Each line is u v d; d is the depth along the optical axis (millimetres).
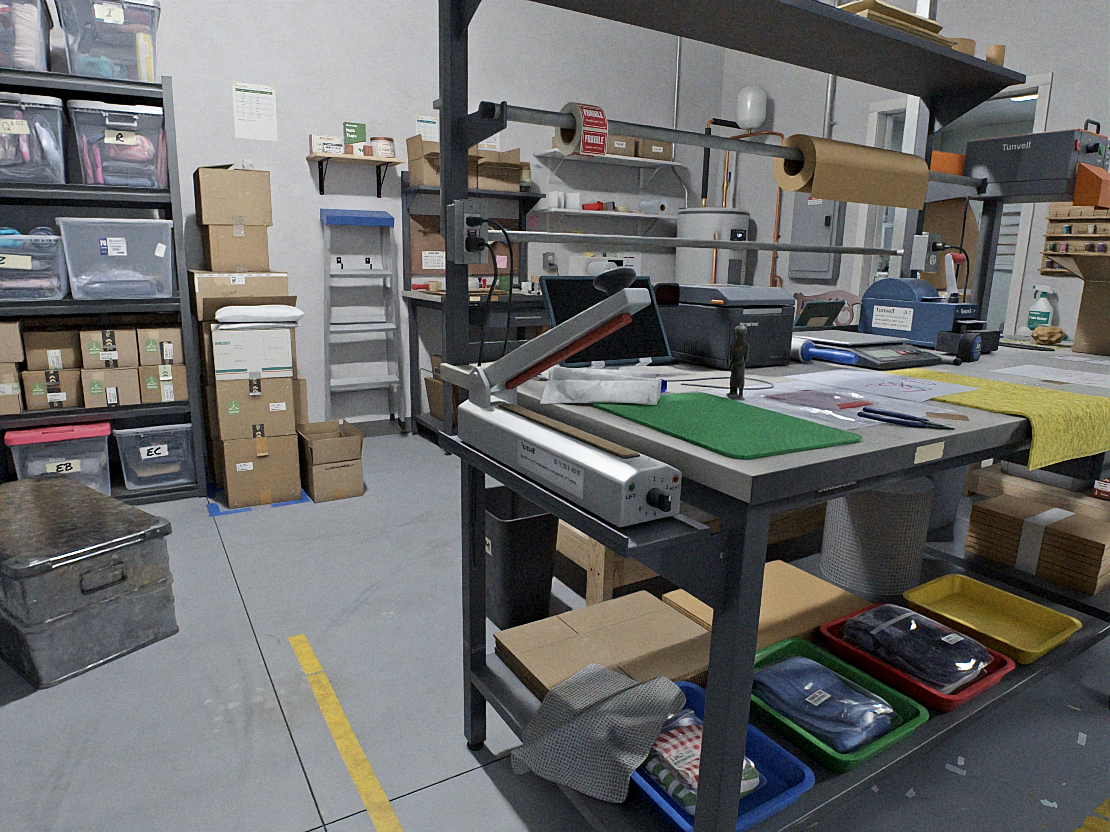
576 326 843
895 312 1930
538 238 1516
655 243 1684
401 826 1380
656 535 759
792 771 1199
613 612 1709
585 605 2299
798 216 4654
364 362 4240
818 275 4579
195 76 3471
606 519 784
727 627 827
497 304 3957
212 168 3196
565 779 1218
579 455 834
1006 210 6286
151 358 3021
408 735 1651
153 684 1812
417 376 4350
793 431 902
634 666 1482
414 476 3597
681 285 1492
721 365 1413
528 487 892
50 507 2091
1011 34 3493
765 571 2005
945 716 1404
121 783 1463
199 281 3134
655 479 773
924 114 2051
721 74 5194
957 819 1413
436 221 4265
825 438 869
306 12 3671
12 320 2799
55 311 2780
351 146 3836
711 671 859
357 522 2965
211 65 3497
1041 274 3496
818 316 2577
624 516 760
